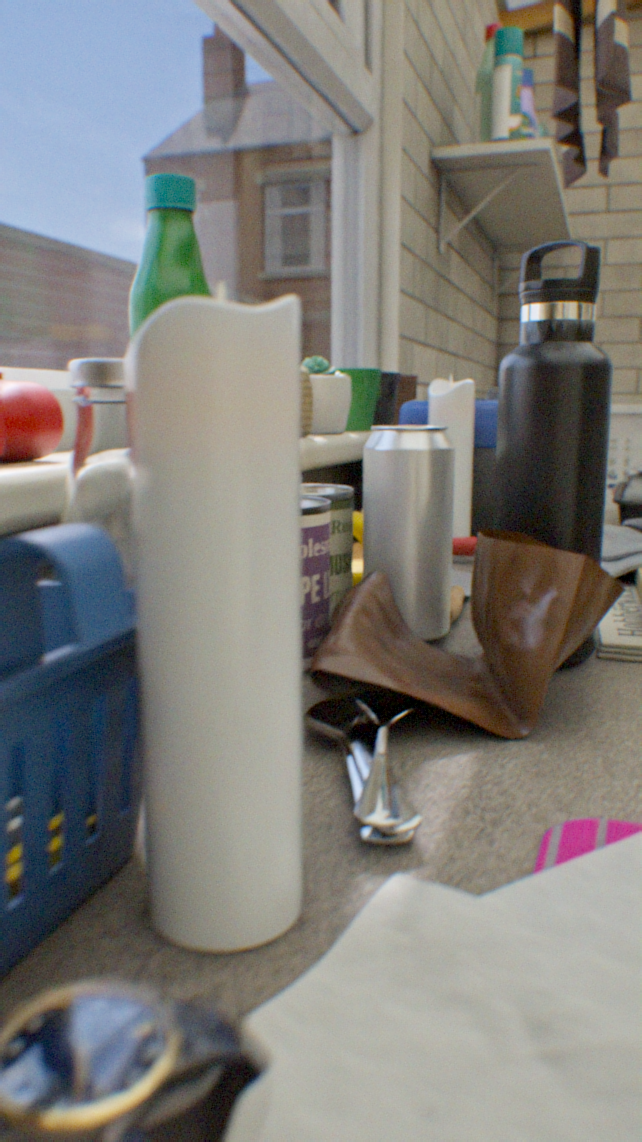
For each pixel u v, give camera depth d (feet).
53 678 0.769
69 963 0.836
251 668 0.804
